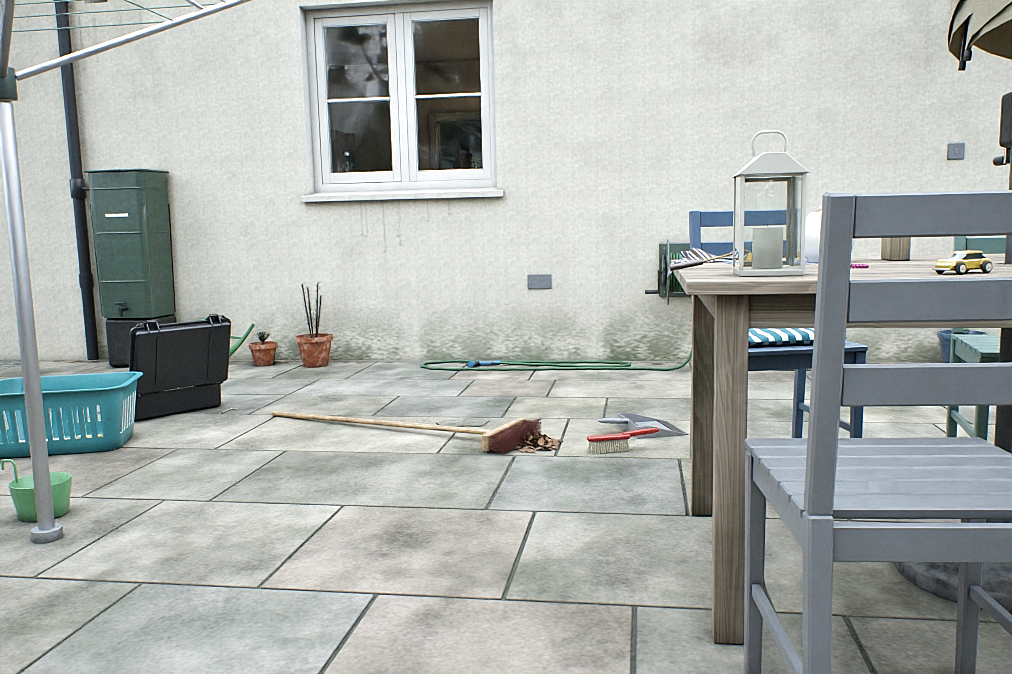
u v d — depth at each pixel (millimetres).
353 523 2448
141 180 5120
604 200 5017
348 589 2003
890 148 4738
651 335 5085
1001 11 1738
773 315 1610
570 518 2448
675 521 2405
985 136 4656
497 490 2735
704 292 1574
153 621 1861
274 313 5433
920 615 1809
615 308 5095
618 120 4942
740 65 4798
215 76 5276
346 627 1813
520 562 2139
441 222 5185
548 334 5180
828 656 1144
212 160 5354
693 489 2439
